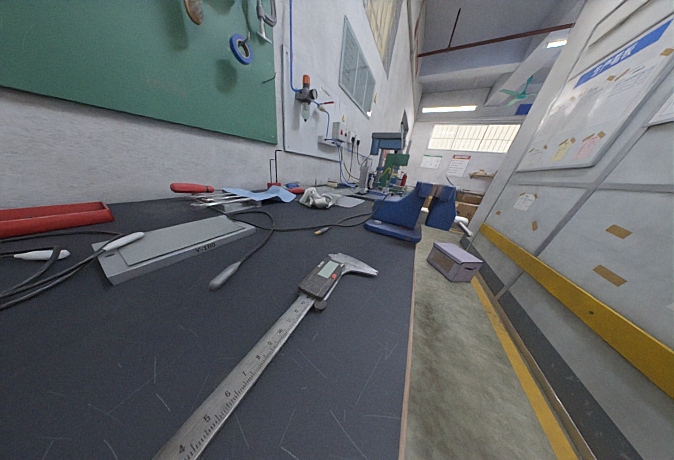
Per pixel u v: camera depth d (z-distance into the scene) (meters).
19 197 0.242
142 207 0.325
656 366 0.416
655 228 0.512
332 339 0.110
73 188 0.285
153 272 0.151
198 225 0.238
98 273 0.140
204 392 0.076
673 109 0.542
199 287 0.141
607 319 0.547
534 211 1.085
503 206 1.483
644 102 0.639
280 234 0.268
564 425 0.561
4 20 0.191
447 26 2.305
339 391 0.083
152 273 0.149
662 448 0.371
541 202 1.047
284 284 0.158
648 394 0.419
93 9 0.240
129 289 0.128
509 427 0.554
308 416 0.073
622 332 0.501
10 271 0.129
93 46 0.251
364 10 0.904
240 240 0.234
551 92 1.338
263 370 0.084
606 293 0.583
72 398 0.067
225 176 0.536
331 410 0.075
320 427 0.069
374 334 0.117
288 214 0.378
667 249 0.473
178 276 0.150
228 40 0.408
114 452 0.056
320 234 0.285
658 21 0.653
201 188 0.409
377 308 0.141
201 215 0.315
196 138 0.432
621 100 0.720
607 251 0.622
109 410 0.066
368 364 0.097
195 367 0.085
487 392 0.654
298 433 0.067
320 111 0.840
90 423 0.061
